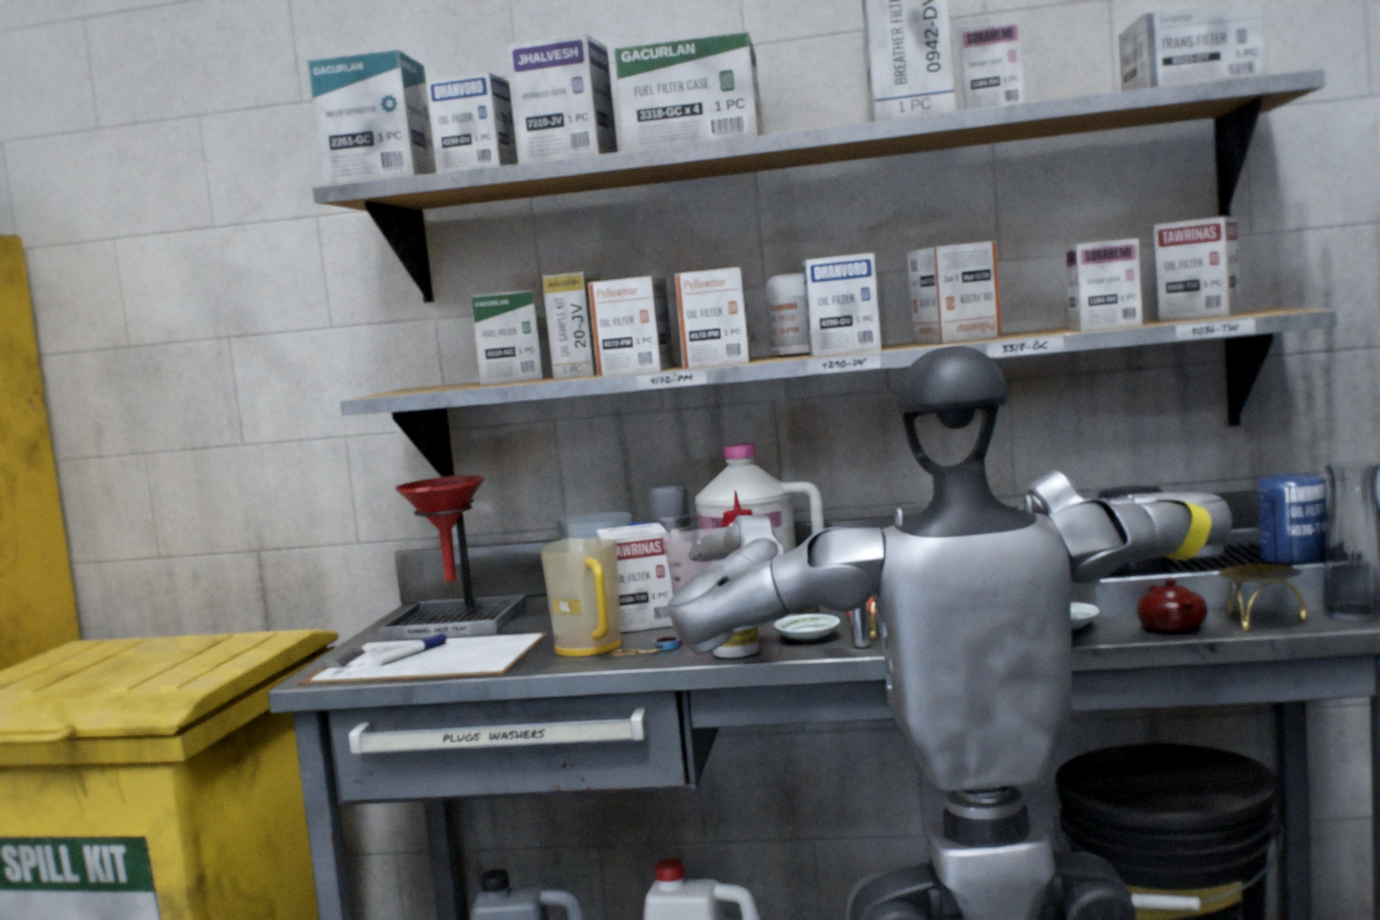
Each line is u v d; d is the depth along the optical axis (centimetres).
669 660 194.1
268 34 247.8
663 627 214.8
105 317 259.7
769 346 241.0
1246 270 227.2
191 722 200.3
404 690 196.6
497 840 261.0
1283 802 230.3
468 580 240.0
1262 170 224.9
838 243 236.9
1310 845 237.5
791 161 223.8
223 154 252.0
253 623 263.1
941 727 149.3
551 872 260.1
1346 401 227.4
